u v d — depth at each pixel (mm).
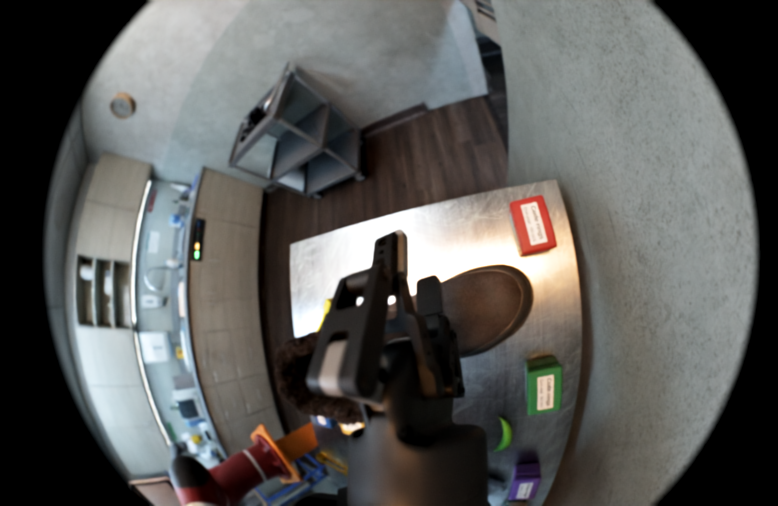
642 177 78
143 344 807
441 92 1125
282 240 1867
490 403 226
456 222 279
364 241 343
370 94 1109
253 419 1335
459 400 245
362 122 1369
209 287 1355
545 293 217
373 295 80
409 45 762
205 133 985
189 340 1057
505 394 219
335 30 612
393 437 63
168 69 336
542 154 304
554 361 183
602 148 122
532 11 92
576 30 61
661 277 71
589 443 124
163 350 996
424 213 301
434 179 1227
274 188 2066
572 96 133
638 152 74
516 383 216
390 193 1356
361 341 65
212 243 1434
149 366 830
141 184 843
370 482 52
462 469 53
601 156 128
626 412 80
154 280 1123
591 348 194
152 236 1132
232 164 924
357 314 76
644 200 83
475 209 269
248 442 1160
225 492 170
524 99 281
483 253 258
